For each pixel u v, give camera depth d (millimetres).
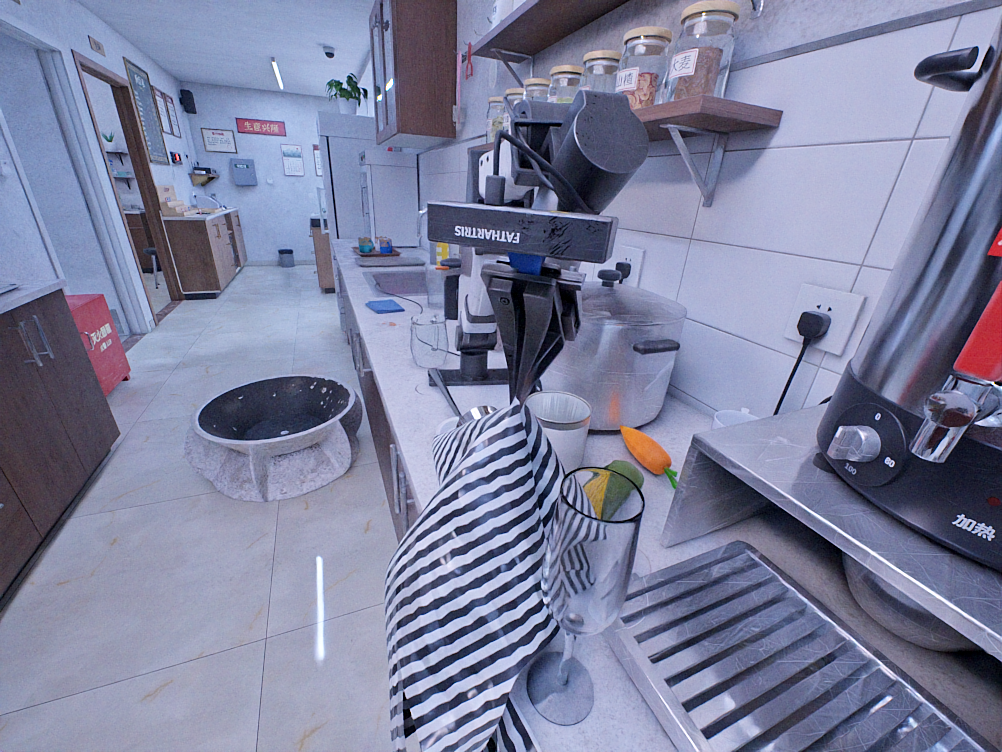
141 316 3492
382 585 1406
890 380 308
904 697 320
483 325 779
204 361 3060
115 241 3216
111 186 3216
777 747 287
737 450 402
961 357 224
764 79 619
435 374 817
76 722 994
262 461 1696
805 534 519
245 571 1427
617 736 313
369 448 2144
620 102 282
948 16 428
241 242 6218
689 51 603
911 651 382
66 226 3025
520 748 295
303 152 6246
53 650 1145
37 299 1532
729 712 308
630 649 346
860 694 321
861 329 546
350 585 1400
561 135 318
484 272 306
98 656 1140
